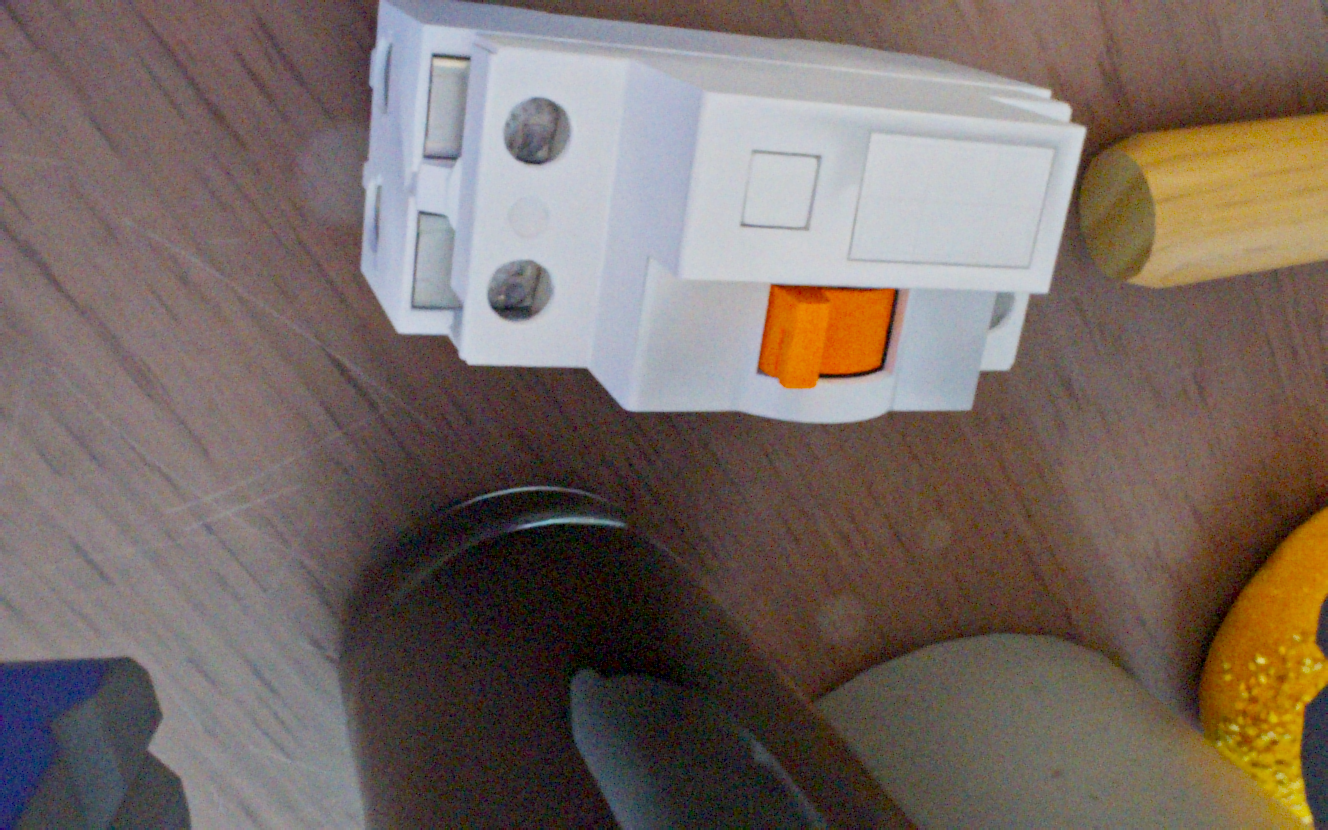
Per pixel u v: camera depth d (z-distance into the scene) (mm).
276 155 190
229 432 201
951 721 242
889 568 256
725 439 233
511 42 150
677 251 138
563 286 158
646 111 146
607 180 155
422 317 166
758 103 134
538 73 148
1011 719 240
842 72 171
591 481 226
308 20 185
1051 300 247
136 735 77
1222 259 225
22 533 196
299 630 217
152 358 194
